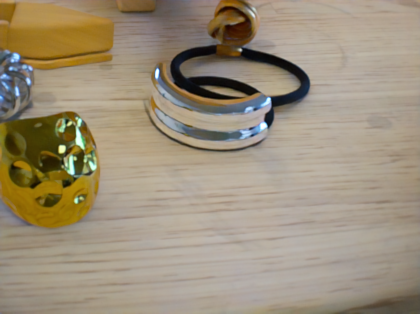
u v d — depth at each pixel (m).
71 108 0.391
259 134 0.376
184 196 0.343
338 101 0.418
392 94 0.428
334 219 0.339
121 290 0.295
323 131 0.393
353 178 0.364
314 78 0.435
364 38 0.479
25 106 0.388
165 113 0.377
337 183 0.360
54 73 0.416
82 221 0.324
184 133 0.370
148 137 0.377
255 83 0.425
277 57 0.439
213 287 0.300
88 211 0.326
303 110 0.408
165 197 0.342
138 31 0.461
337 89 0.428
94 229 0.321
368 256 0.321
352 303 0.301
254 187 0.353
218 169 0.361
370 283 0.308
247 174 0.360
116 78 0.417
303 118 0.402
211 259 0.313
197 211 0.336
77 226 0.321
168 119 0.375
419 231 0.336
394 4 0.524
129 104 0.398
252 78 0.429
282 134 0.388
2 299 0.284
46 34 0.410
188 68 0.432
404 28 0.496
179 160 0.364
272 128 0.392
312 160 0.373
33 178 0.308
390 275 0.312
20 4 0.425
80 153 0.317
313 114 0.405
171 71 0.413
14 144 0.309
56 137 0.311
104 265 0.305
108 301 0.289
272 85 0.425
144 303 0.290
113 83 0.413
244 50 0.443
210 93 0.394
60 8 0.425
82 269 0.302
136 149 0.368
